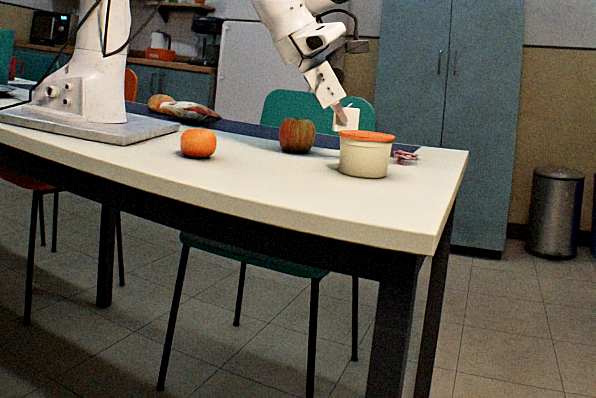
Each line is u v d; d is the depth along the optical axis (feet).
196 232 1.961
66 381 3.355
